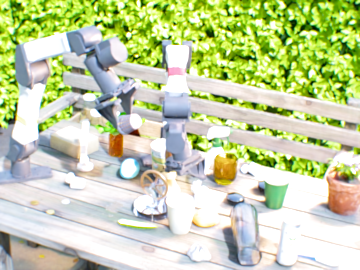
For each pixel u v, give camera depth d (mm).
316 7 3147
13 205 1979
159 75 2914
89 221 1920
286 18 3214
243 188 2142
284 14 3265
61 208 1977
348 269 1753
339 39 3195
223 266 1759
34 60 1891
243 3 3299
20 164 2090
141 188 2113
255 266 1754
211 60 3454
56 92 3938
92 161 2267
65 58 3088
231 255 1797
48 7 3719
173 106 1886
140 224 1897
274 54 3293
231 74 3423
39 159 2262
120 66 2979
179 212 1840
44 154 2298
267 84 3438
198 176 1999
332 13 3162
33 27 3942
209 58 3455
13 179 2102
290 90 3283
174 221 1862
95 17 3596
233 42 3329
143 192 2091
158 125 2927
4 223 1885
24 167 2100
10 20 3892
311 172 3524
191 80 2858
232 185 2158
